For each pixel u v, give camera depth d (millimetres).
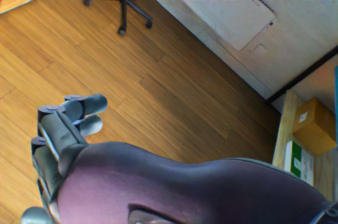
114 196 111
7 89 1568
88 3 2226
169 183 106
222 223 94
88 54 2004
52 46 1875
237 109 2612
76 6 2185
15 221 1279
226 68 2870
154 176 109
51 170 158
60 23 2013
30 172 1415
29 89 1636
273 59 2729
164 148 1936
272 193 94
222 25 2632
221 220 94
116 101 1923
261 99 2922
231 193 96
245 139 2450
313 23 2444
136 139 1852
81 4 2226
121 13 2431
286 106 2559
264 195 94
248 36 2599
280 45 2638
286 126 2385
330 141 2272
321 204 93
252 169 101
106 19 2291
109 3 2414
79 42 2016
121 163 115
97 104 220
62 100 1712
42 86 1689
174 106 2195
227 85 2725
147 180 109
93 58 2009
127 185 110
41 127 166
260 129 2643
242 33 2605
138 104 2013
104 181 114
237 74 2923
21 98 1584
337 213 83
